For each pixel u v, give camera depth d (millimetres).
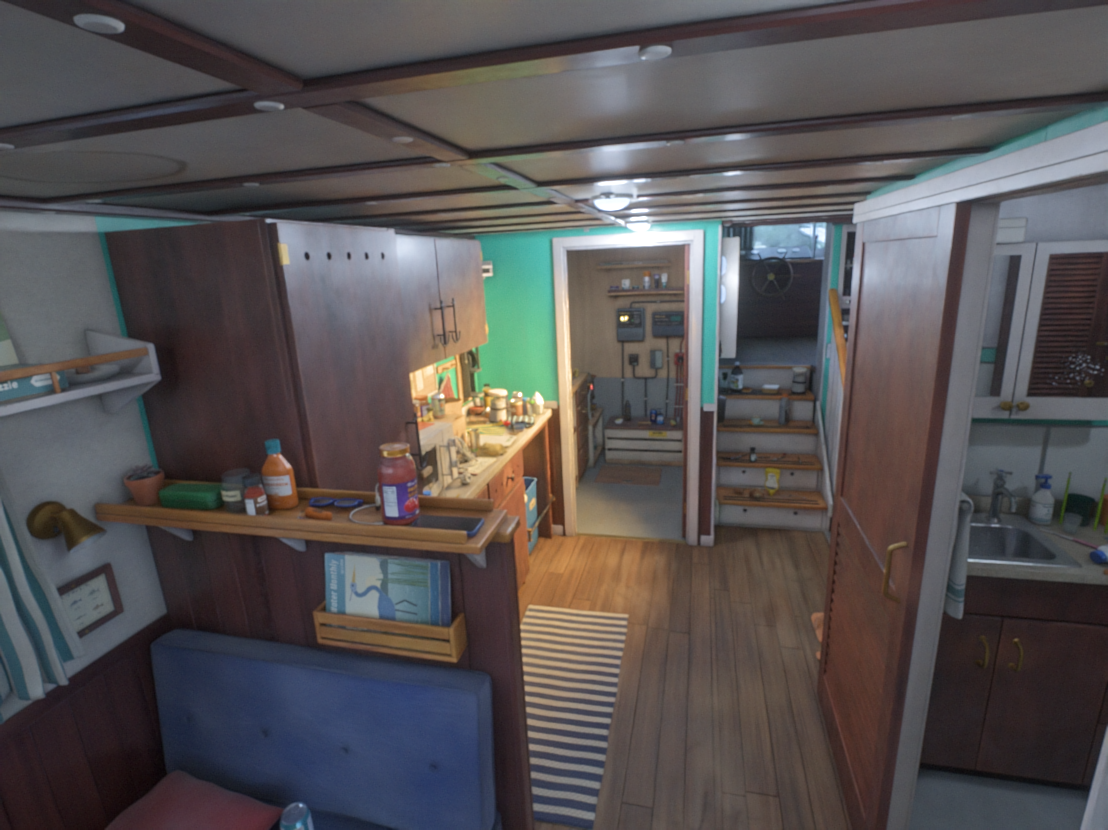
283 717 1406
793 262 5689
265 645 1469
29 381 1088
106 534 1404
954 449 1366
